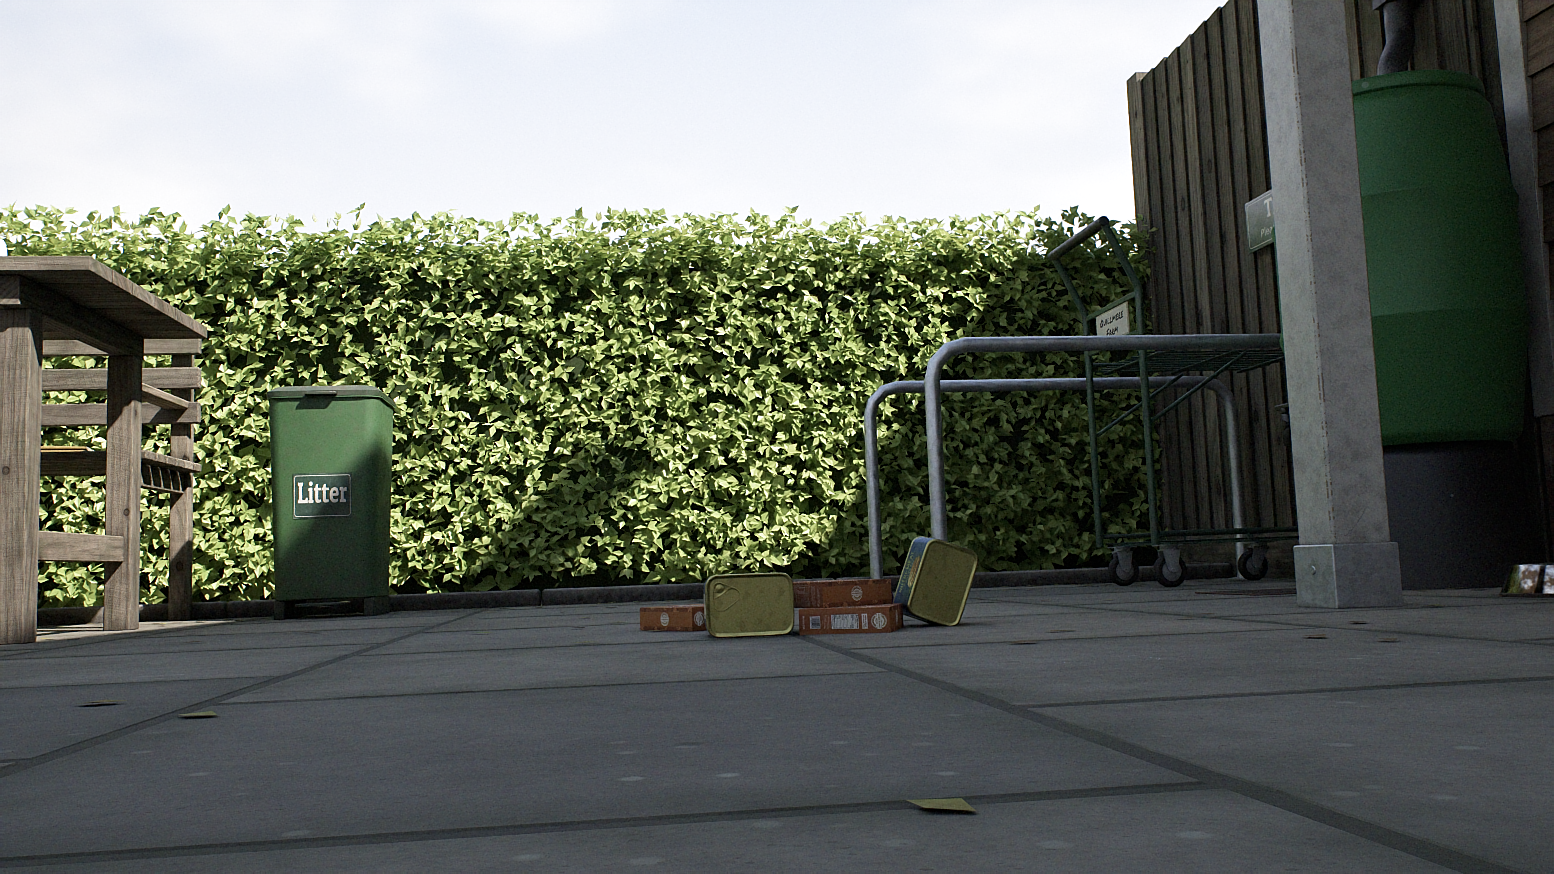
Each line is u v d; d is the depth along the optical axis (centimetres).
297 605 320.9
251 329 419.7
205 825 52.0
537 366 426.7
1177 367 364.7
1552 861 38.6
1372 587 191.3
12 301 239.6
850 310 444.2
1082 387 383.8
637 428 437.1
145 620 356.7
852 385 439.6
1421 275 253.7
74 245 420.6
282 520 328.7
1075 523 451.9
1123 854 41.3
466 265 433.4
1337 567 190.9
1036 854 41.7
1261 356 346.5
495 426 425.3
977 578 390.9
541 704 94.8
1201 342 312.9
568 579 431.7
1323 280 196.2
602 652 152.2
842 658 129.4
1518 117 276.7
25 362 241.6
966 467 447.5
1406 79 261.3
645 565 434.9
